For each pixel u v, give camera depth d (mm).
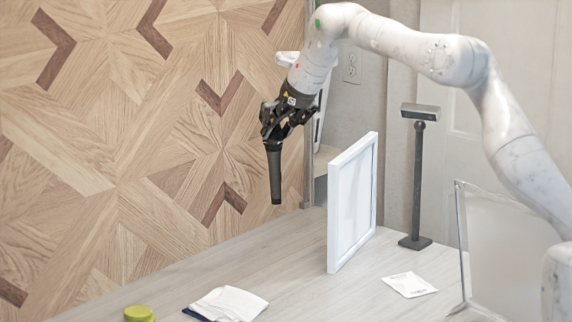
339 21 1934
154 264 2221
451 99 2683
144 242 2183
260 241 2384
